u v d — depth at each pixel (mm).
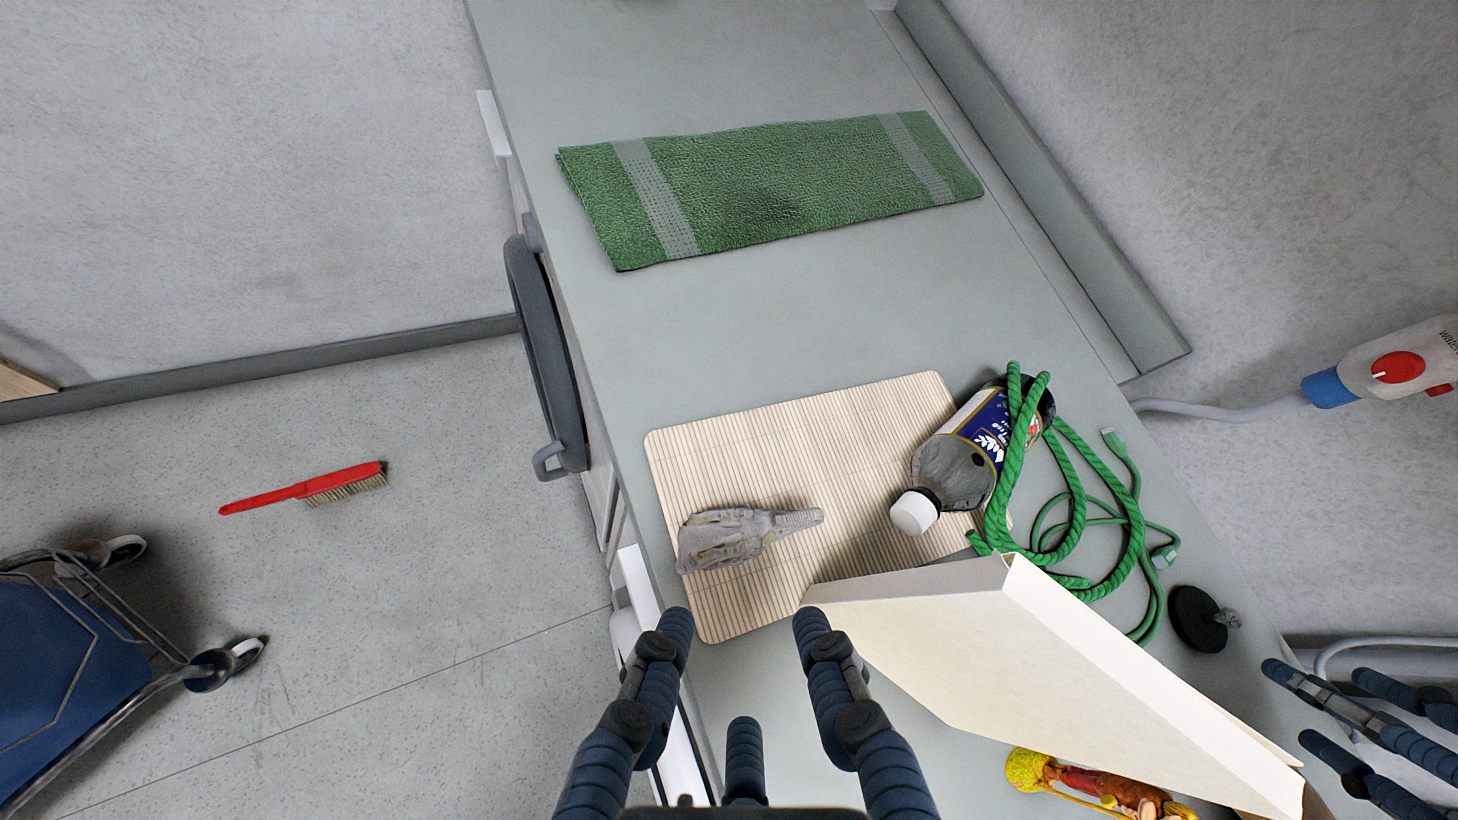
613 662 1148
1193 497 595
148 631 970
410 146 843
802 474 429
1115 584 460
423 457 1212
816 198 557
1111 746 242
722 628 366
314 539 1094
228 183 791
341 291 1060
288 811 924
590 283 453
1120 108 564
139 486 1052
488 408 1296
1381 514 464
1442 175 390
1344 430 471
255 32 643
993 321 567
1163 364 572
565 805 112
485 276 1174
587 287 451
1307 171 452
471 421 1273
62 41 588
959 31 699
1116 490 503
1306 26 432
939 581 238
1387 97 404
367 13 667
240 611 1016
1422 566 449
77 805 863
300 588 1055
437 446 1230
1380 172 416
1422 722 442
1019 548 436
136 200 765
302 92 719
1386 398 400
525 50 544
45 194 715
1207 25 486
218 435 1123
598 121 531
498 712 1059
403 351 1287
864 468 447
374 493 1157
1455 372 365
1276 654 489
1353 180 430
